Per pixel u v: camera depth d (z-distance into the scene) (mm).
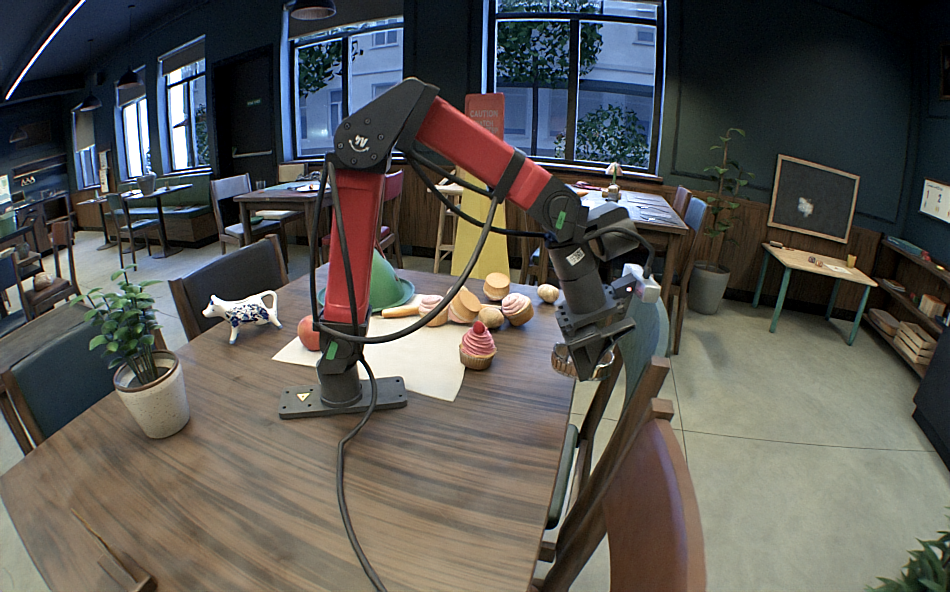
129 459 432
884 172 2078
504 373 693
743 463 1393
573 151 3079
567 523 688
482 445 534
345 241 428
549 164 3054
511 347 772
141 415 450
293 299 956
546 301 952
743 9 2058
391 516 421
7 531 715
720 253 2584
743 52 2205
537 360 732
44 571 230
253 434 523
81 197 5531
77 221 5906
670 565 271
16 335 768
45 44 1978
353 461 496
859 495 1099
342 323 522
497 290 928
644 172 2965
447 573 358
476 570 362
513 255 3430
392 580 346
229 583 311
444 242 3577
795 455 1385
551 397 632
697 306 2708
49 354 494
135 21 3230
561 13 2641
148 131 4241
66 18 1755
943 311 1631
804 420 1585
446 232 3533
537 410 603
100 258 3967
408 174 3423
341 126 411
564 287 562
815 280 2642
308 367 690
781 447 1443
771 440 1493
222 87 3754
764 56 2155
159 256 3832
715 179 2507
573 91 2883
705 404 1770
